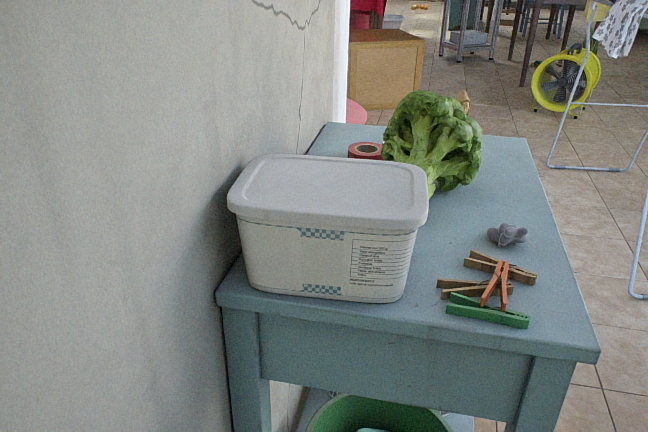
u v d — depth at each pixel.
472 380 0.539
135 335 0.394
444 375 0.544
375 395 0.579
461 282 0.534
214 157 0.502
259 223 0.484
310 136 0.900
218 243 0.538
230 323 0.564
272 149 0.687
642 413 1.371
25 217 0.270
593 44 4.032
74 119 0.298
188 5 0.415
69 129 0.295
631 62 5.207
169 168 0.416
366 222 0.461
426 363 0.541
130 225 0.369
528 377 0.516
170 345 0.455
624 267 1.975
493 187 0.760
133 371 0.397
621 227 2.247
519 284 0.550
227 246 0.565
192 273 0.483
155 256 0.410
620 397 1.417
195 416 0.531
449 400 0.559
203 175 0.482
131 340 0.389
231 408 0.645
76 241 0.312
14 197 0.261
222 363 0.593
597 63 3.643
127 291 0.375
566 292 0.539
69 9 0.283
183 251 0.459
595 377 1.480
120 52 0.334
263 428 0.644
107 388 0.364
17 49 0.252
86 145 0.311
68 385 0.321
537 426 0.539
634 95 4.126
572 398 1.411
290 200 0.489
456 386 0.547
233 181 0.560
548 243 0.624
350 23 5.193
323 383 0.588
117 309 0.365
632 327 1.672
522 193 0.743
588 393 1.428
